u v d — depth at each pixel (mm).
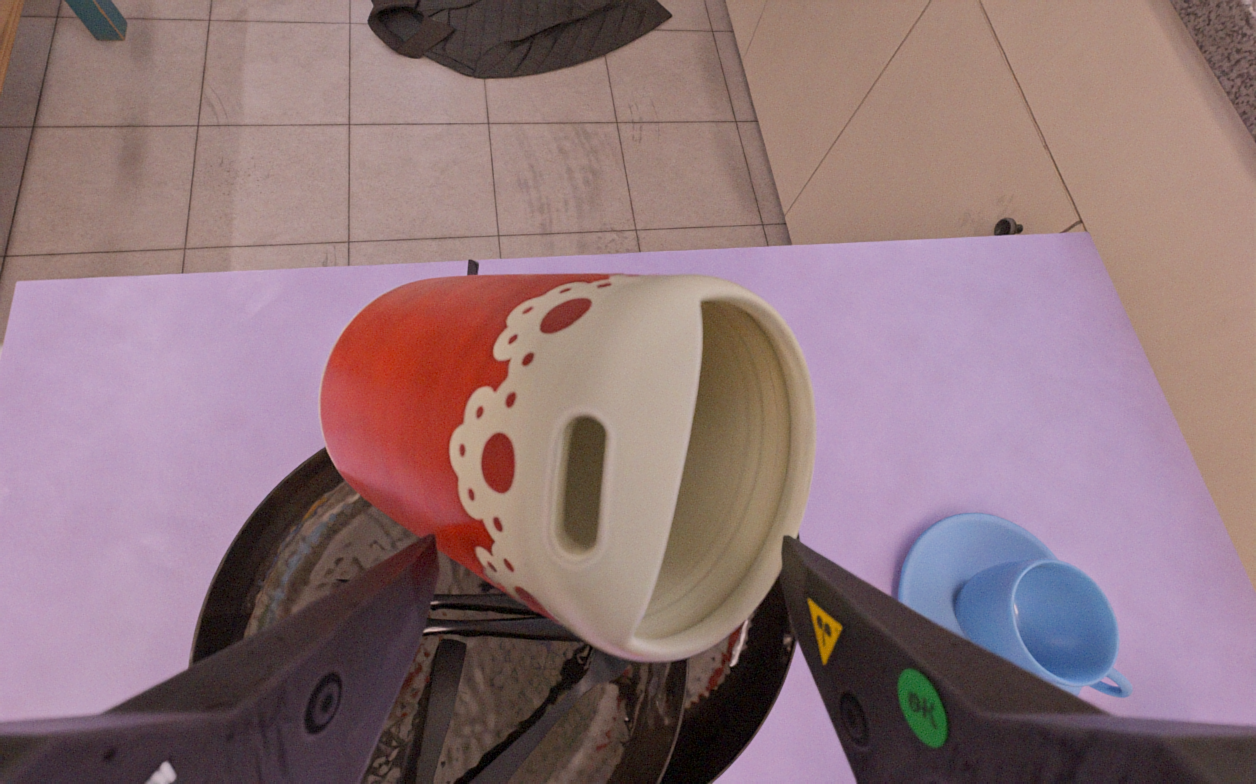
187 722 59
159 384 395
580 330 89
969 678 72
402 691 304
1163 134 571
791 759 372
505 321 106
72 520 361
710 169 1506
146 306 412
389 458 124
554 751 322
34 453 371
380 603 96
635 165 1476
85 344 397
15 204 1217
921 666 75
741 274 491
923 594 406
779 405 130
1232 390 535
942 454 460
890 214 984
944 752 72
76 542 357
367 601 92
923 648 79
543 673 340
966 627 387
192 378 400
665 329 87
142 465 377
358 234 1304
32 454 370
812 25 1165
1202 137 540
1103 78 622
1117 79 608
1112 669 349
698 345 89
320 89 1420
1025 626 403
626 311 88
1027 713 66
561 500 85
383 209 1334
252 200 1296
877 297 502
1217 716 420
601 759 325
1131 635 432
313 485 315
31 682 331
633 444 82
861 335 487
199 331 411
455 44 1506
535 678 337
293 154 1349
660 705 335
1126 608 438
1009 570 366
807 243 1264
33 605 343
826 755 376
